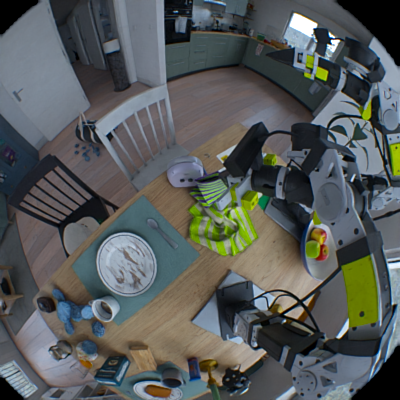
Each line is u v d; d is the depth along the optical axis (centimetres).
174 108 163.5
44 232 110.0
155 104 165.5
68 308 31.7
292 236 47.3
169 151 89.2
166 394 22.8
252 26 136.3
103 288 38.9
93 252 42.1
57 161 43.8
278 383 26.6
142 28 81.3
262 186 22.4
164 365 30.8
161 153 87.7
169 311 38.6
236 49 175.8
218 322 37.1
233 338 35.0
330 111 49.9
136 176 83.2
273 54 13.2
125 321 36.2
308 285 41.3
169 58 140.6
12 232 102.1
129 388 23.6
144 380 26.8
